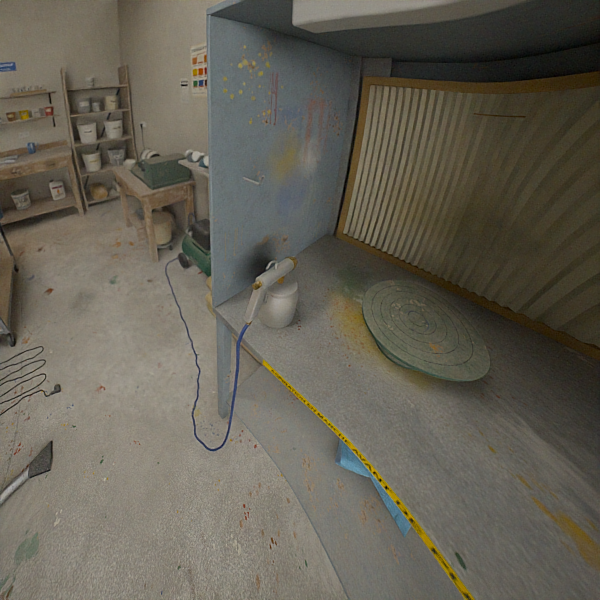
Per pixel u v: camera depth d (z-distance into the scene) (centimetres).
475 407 39.5
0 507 76.3
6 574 68.0
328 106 76.1
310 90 67.4
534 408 40.2
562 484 33.7
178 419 102.9
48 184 320.8
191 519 71.9
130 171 245.7
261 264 78.9
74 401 106.1
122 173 246.2
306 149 74.9
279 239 81.1
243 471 82.6
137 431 96.2
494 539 29.2
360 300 69.6
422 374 45.3
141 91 286.8
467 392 41.5
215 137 51.4
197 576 64.8
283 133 65.2
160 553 67.4
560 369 46.3
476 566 27.8
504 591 27.2
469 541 28.8
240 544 68.2
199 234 189.5
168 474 81.7
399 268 81.6
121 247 247.0
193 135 210.9
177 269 217.1
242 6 36.8
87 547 68.9
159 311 172.1
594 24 35.5
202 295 188.0
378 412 39.6
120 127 331.7
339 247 96.8
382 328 49.2
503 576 27.7
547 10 28.8
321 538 58.6
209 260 185.9
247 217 66.4
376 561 57.0
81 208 306.3
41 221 293.2
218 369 85.1
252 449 90.0
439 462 33.4
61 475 80.8
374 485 66.1
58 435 91.6
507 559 28.5
